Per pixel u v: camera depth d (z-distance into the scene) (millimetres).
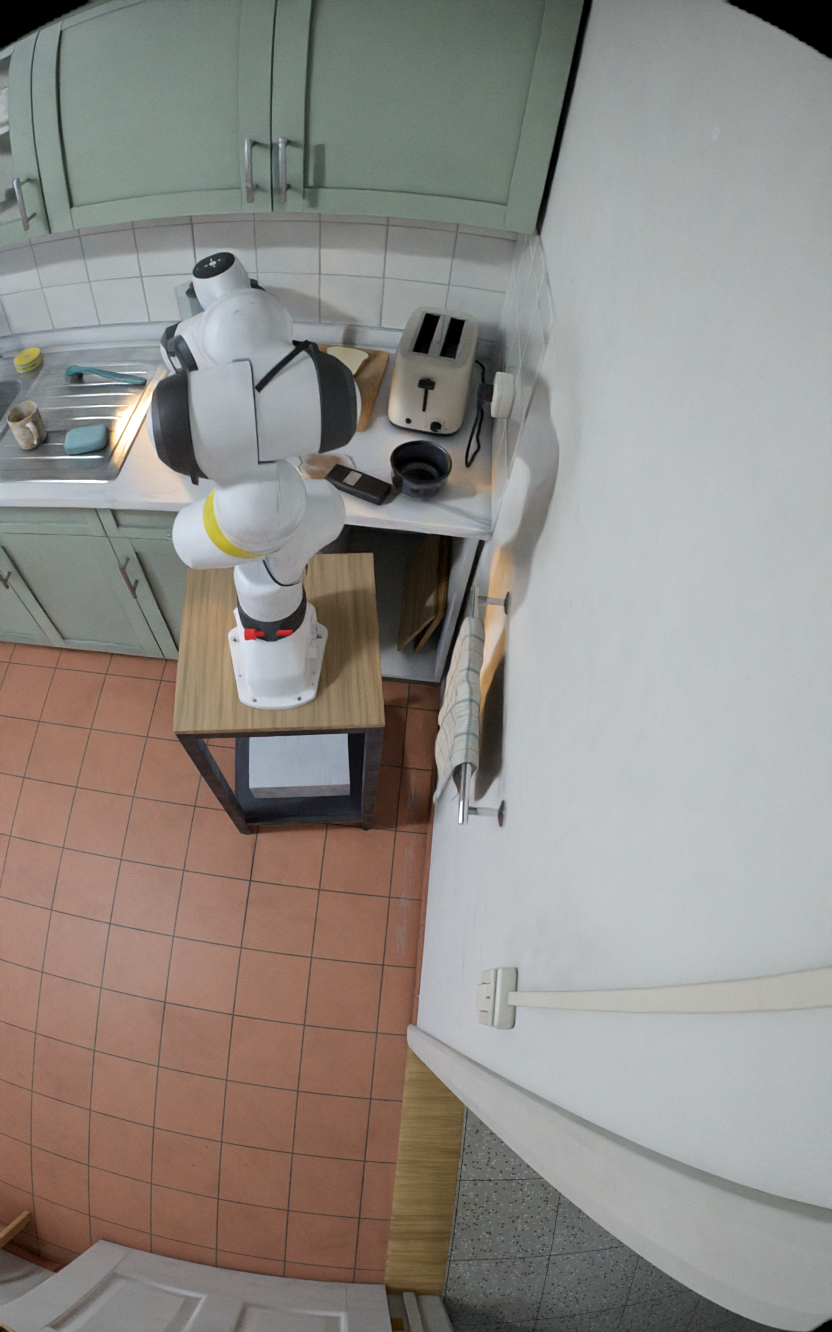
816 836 230
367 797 1610
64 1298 764
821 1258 107
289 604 1083
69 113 666
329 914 1814
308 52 630
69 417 1371
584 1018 458
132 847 1840
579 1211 1445
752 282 287
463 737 926
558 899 584
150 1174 1407
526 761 795
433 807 1892
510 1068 638
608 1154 315
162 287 1375
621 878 441
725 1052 257
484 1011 695
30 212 864
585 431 653
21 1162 1341
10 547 1488
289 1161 1482
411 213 942
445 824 1570
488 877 941
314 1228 1387
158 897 1785
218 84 678
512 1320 1240
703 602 364
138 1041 1592
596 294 617
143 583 1604
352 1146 1520
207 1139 1485
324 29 582
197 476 636
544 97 692
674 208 384
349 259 1314
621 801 465
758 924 260
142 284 1362
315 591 1301
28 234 914
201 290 849
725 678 329
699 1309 1202
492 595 1226
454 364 1236
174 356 771
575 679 624
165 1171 1420
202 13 503
